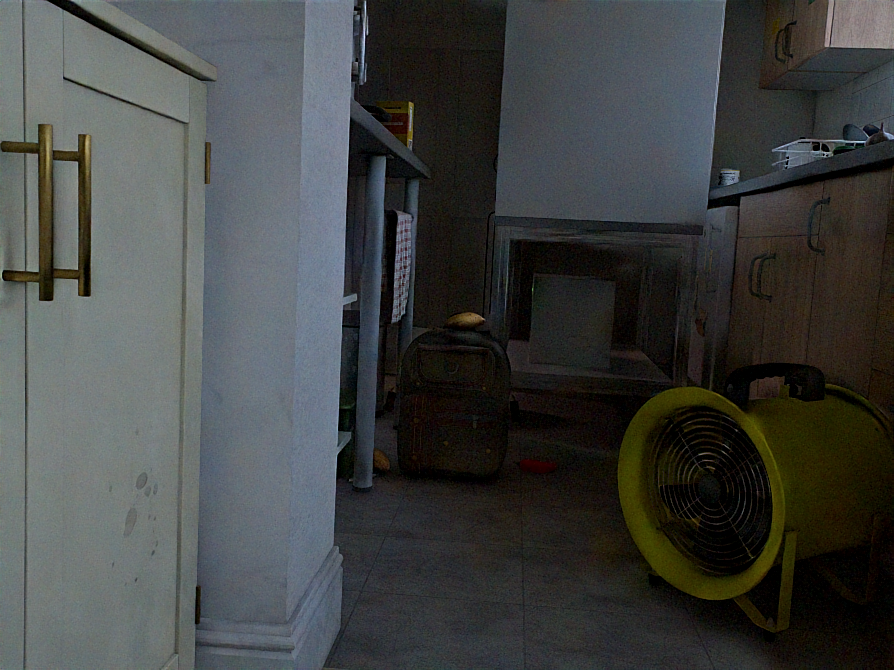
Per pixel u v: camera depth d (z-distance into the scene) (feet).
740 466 5.272
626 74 9.059
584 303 10.162
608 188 9.198
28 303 2.258
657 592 5.518
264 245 3.582
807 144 11.215
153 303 3.079
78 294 2.322
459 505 7.101
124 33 2.653
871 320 6.097
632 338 13.782
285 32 3.483
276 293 3.599
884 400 5.815
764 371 5.247
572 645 4.724
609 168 9.176
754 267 9.104
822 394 5.536
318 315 4.018
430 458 7.769
